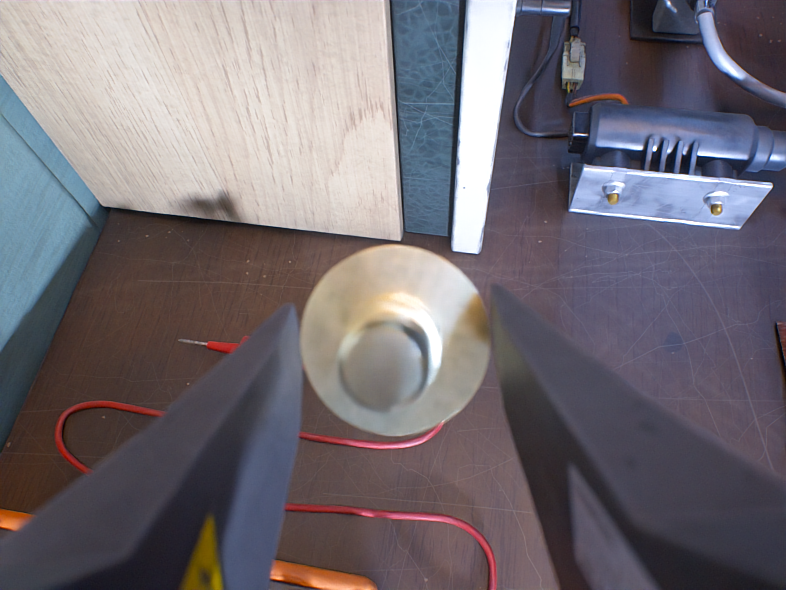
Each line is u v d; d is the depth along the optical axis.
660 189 0.355
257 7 0.244
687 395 0.331
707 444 0.064
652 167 0.361
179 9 0.252
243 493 0.084
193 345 0.360
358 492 0.317
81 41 0.276
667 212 0.372
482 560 0.300
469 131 0.285
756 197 0.348
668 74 0.436
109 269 0.387
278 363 0.097
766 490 0.057
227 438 0.079
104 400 0.348
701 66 0.438
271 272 0.380
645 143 0.356
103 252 0.393
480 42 0.241
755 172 0.394
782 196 0.385
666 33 0.449
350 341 0.080
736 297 0.355
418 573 0.299
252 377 0.087
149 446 0.075
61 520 0.065
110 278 0.384
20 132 0.332
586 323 0.353
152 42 0.270
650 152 0.353
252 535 0.087
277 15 0.246
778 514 0.054
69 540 0.062
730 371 0.336
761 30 0.450
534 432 0.085
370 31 0.245
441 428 0.330
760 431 0.320
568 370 0.079
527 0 0.376
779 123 0.411
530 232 0.383
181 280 0.381
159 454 0.073
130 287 0.380
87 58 0.285
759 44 0.444
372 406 0.080
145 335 0.365
